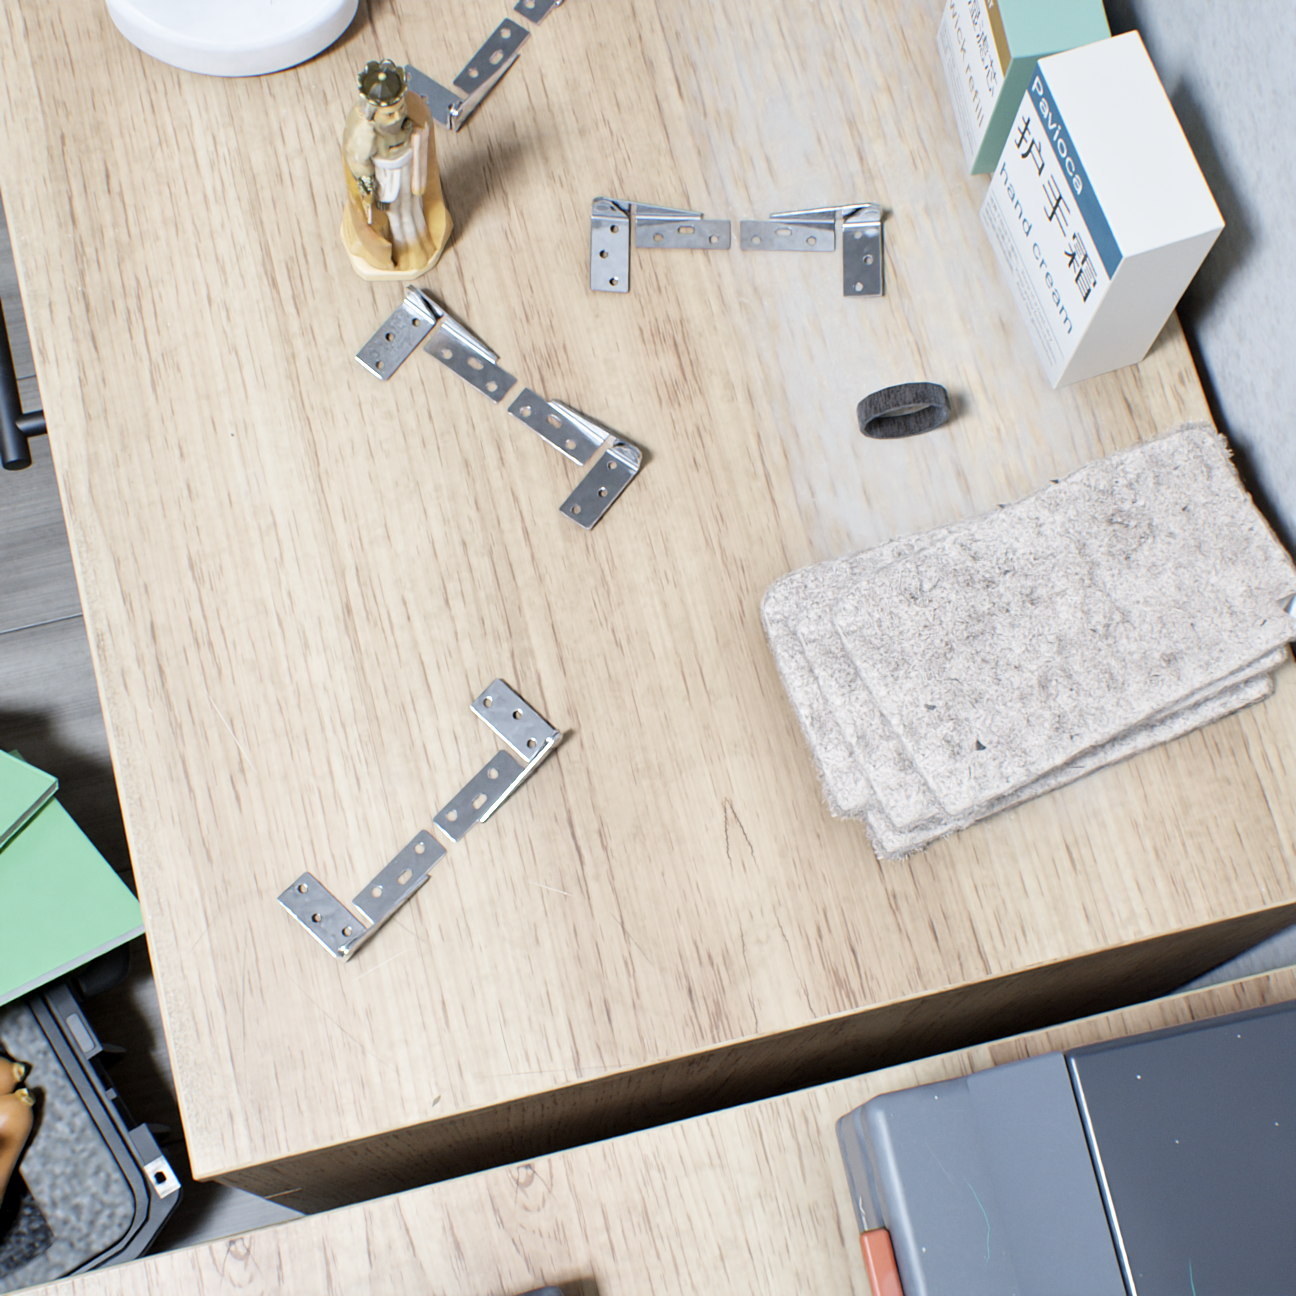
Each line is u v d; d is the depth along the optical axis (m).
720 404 0.831
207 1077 0.761
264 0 0.842
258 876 0.779
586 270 0.844
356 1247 0.747
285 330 0.835
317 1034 0.765
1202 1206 0.651
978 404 0.833
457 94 0.863
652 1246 0.749
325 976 0.771
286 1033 0.765
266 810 0.786
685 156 0.858
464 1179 0.754
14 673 1.622
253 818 0.785
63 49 0.864
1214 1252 0.648
